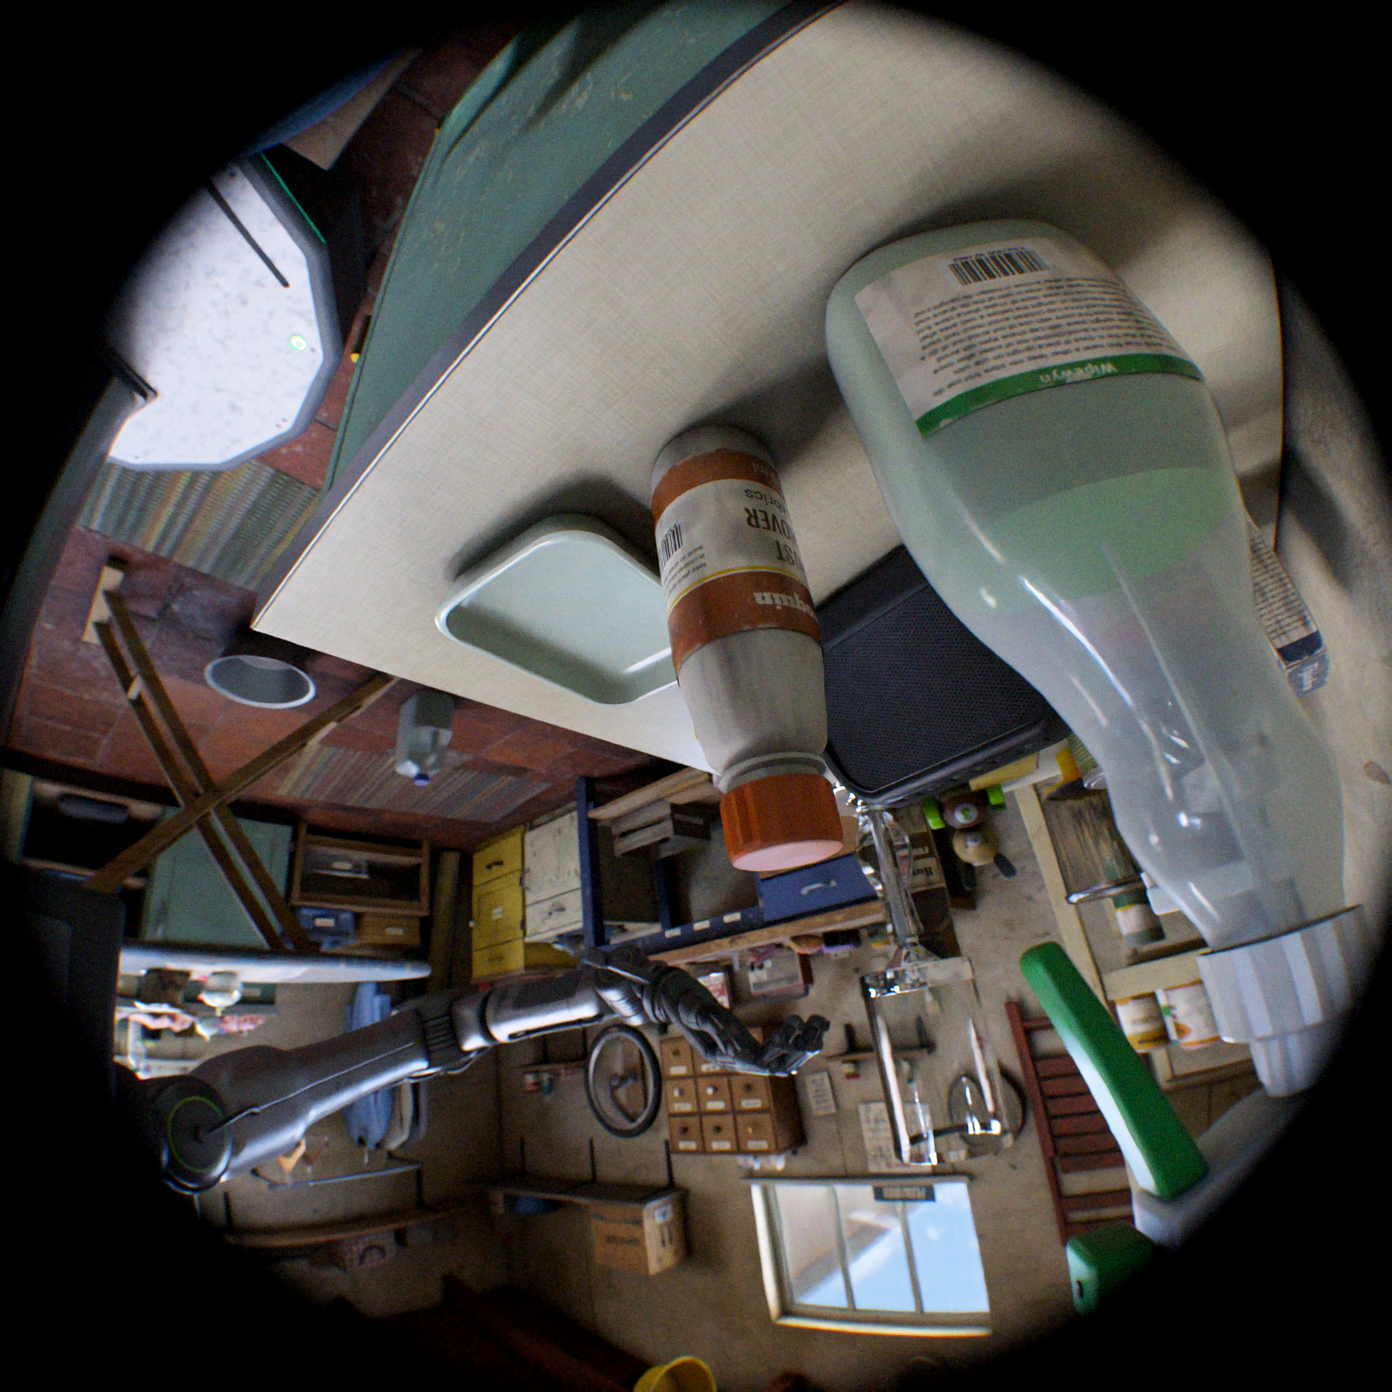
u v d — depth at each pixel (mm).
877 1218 4445
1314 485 280
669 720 459
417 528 260
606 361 206
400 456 227
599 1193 2615
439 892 3467
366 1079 682
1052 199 170
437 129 604
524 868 3243
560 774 2817
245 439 848
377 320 397
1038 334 146
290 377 781
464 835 3400
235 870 1488
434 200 424
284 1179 2464
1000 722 281
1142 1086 96
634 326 197
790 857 185
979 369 146
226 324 695
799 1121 2320
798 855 184
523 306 185
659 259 178
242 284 657
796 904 1984
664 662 367
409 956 3347
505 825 3341
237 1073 526
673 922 2935
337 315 734
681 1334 2337
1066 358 141
